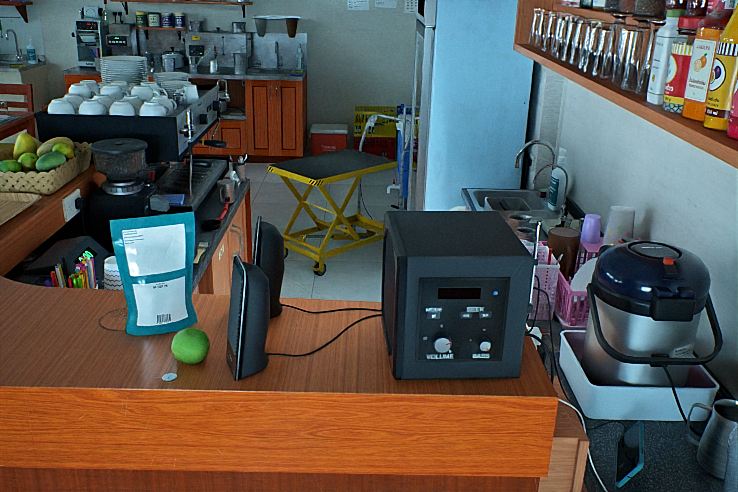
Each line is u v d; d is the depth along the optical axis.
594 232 2.235
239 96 7.203
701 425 1.586
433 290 1.151
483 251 1.160
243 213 3.339
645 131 2.251
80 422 1.203
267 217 5.428
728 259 1.728
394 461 1.235
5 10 6.901
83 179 2.316
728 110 1.297
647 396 1.570
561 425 1.403
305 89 6.979
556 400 1.192
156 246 1.308
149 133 2.482
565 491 1.415
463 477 1.294
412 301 1.157
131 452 1.225
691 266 1.521
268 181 6.345
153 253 1.308
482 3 3.112
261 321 1.202
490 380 1.234
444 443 1.222
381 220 5.431
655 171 2.168
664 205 2.098
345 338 1.361
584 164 2.857
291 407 1.195
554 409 1.198
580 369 1.625
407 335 1.179
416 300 1.157
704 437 1.439
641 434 1.431
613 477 1.414
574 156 2.994
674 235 2.027
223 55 6.719
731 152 1.188
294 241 4.531
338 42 7.025
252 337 1.201
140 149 2.287
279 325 1.404
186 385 1.194
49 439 1.215
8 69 6.517
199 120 2.825
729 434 1.386
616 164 2.500
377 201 5.877
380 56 7.075
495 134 3.319
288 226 4.613
